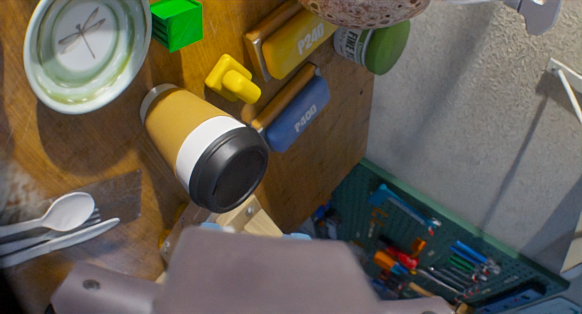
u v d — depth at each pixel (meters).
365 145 0.801
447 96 0.578
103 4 0.165
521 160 0.548
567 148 0.457
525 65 0.430
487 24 0.432
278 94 0.398
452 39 0.492
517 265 0.732
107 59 0.188
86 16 0.158
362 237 1.330
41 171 0.174
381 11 0.237
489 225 0.742
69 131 0.189
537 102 0.453
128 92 0.226
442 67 0.543
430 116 0.641
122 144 0.242
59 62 0.154
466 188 0.711
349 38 0.420
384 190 0.863
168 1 0.211
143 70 0.230
